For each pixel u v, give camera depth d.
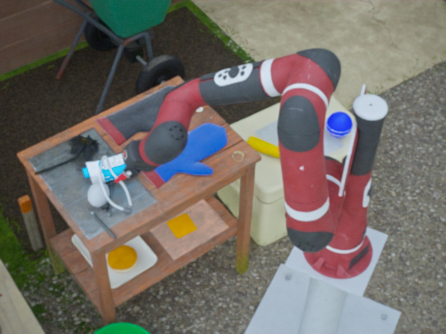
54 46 3.690
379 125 1.839
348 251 2.188
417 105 3.513
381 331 2.742
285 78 1.757
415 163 3.284
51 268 2.917
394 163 3.282
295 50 3.752
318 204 1.800
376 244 2.311
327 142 2.866
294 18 3.913
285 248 2.989
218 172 2.373
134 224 2.240
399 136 3.386
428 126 3.427
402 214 3.104
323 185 1.772
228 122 3.429
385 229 3.055
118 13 3.093
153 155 1.912
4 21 3.427
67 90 3.550
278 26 3.870
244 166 2.392
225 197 3.074
